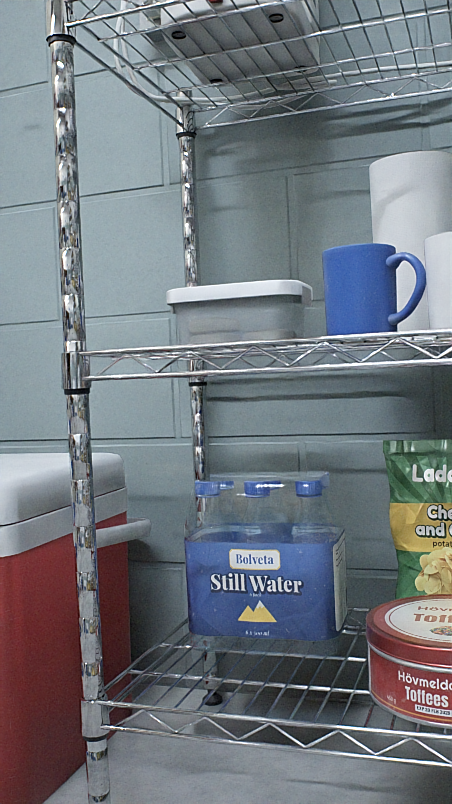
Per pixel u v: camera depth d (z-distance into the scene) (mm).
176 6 882
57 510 959
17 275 1320
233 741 778
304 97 1148
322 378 1154
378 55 986
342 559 969
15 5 1305
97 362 1275
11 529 868
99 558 1058
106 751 839
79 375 819
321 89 1106
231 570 941
